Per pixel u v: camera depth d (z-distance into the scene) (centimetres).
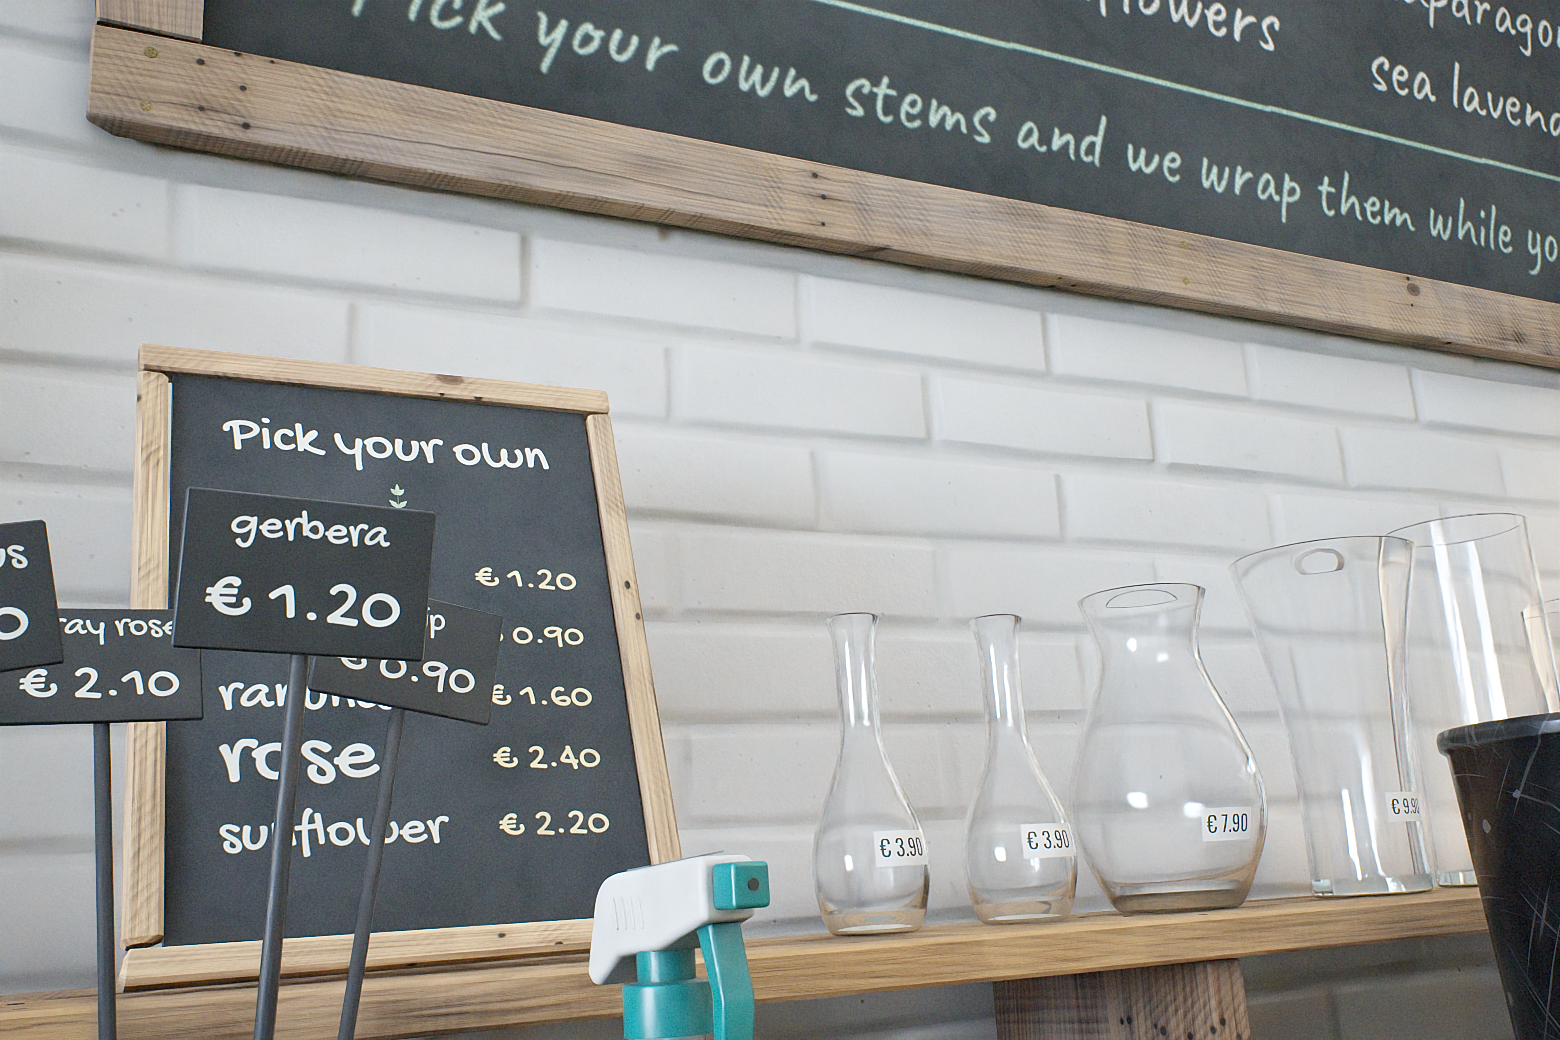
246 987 58.5
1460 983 111.8
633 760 70.2
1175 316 116.1
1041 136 112.2
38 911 70.9
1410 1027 108.5
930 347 104.1
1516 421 132.0
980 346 106.1
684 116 97.7
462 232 89.9
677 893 51.7
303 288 84.8
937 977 65.7
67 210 79.6
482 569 72.2
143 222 81.3
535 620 72.0
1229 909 83.6
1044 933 68.9
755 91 100.9
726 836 87.9
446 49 90.9
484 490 74.7
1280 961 104.5
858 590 96.5
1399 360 127.5
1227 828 82.4
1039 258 107.3
